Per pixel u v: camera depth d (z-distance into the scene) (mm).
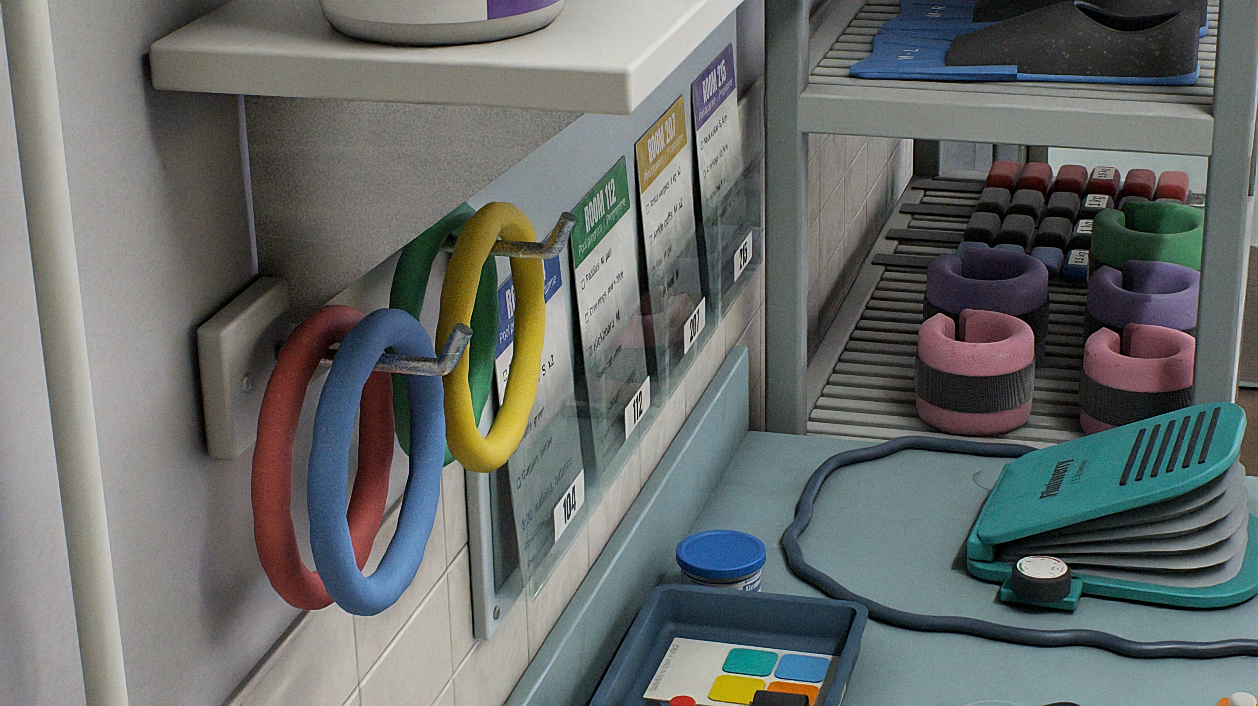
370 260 1181
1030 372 2373
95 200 1036
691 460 2101
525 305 1418
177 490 1140
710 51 2062
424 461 1260
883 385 2513
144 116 1074
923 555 2066
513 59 1019
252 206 1197
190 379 1144
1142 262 2527
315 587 1185
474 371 1425
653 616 1902
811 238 2655
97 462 958
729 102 2126
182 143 1114
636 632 1864
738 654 1893
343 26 1056
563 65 1010
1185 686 1842
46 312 926
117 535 1082
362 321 1170
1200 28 2400
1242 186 2140
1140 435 2061
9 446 981
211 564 1184
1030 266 2527
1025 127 2177
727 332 2274
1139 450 2034
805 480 2217
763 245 2405
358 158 1161
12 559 991
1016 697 1833
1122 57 2225
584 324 1717
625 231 1815
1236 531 2003
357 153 1161
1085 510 1958
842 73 2295
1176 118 2135
